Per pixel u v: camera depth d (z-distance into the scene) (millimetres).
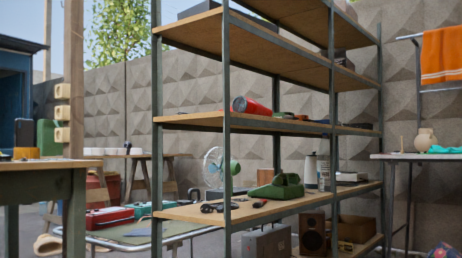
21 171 1112
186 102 4068
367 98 2851
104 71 5051
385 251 2578
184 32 1374
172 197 4193
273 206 1450
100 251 2853
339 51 2144
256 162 3486
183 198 4084
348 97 2954
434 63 2345
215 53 1664
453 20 2499
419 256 2547
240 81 3628
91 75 5242
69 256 1236
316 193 1883
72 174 1237
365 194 2848
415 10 2661
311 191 1975
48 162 1125
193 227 1730
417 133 2634
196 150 3977
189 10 1407
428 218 2591
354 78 2172
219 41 1486
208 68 3867
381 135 2599
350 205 2931
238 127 1734
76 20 1519
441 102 2539
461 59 2266
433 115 2579
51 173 1186
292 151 3227
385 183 2773
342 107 2982
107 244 1457
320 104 3083
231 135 3676
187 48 1533
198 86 3974
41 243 2744
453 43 2291
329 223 2445
